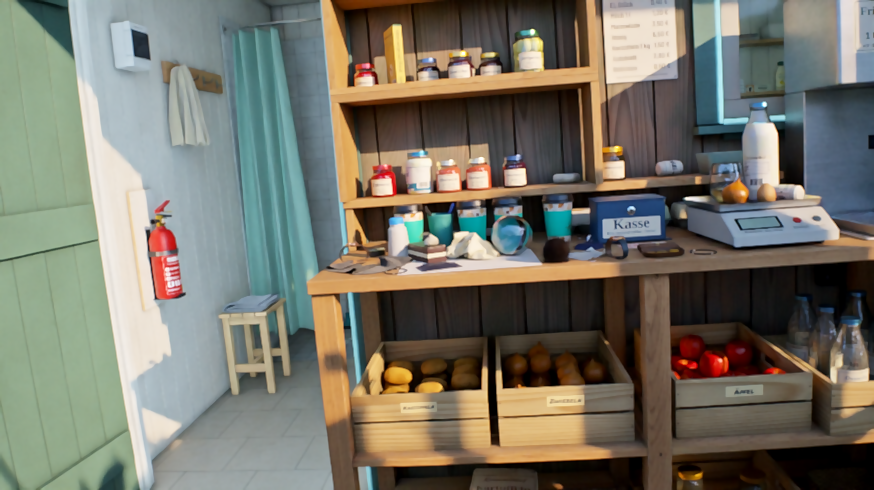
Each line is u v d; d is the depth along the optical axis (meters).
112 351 2.140
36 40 1.865
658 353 1.452
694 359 1.893
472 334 2.096
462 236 1.634
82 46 2.105
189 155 3.112
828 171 1.709
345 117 1.892
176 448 2.691
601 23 1.925
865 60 1.493
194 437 2.794
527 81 1.758
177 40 3.047
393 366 1.948
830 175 1.710
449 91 1.779
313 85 4.492
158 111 2.833
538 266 1.442
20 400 1.748
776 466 1.774
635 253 1.508
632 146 1.970
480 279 1.442
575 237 1.837
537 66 1.791
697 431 1.515
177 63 3.036
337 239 4.639
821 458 2.032
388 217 2.062
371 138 2.030
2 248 1.698
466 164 2.018
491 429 1.666
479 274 1.440
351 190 1.912
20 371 1.755
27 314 1.793
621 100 1.953
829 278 1.917
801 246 1.428
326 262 4.670
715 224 1.523
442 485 2.088
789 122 1.782
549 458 1.512
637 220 1.656
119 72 2.535
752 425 1.502
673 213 1.879
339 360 1.514
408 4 1.961
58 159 1.940
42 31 1.889
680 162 1.897
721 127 1.883
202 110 2.995
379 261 1.682
